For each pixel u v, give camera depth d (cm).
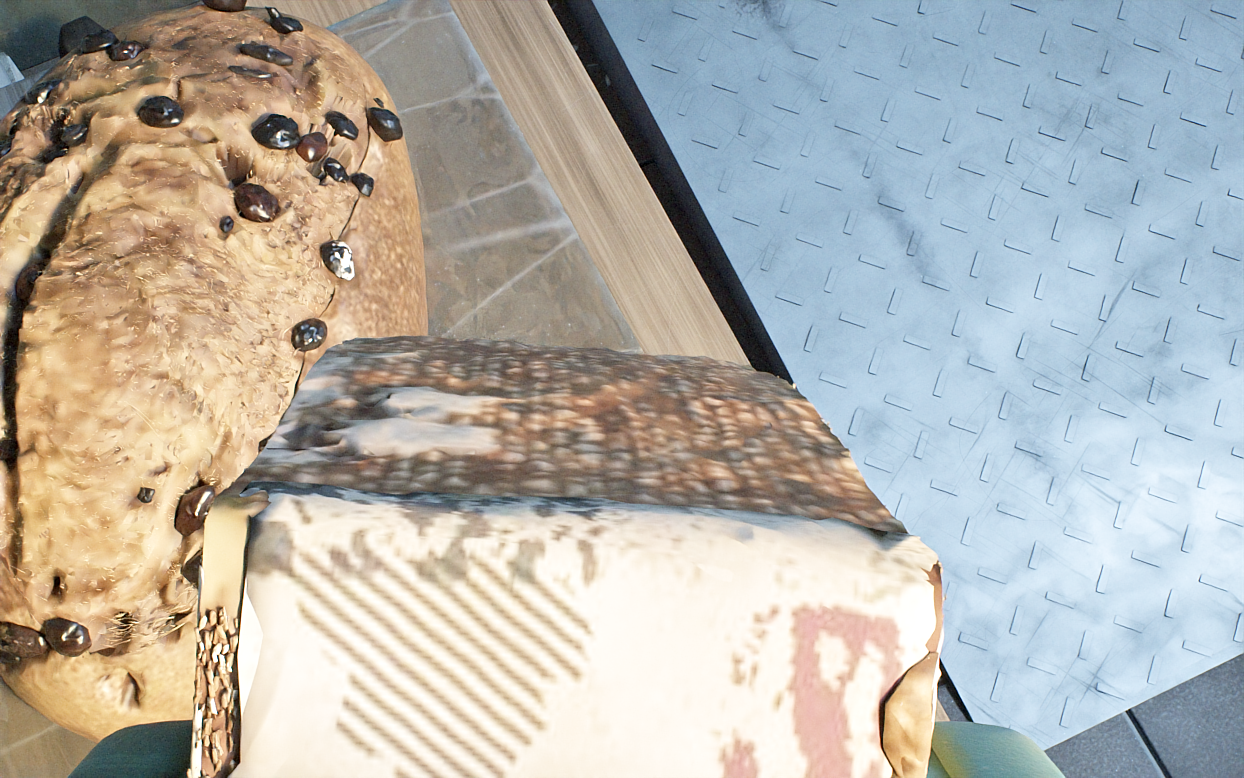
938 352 134.0
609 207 50.1
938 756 8.5
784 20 142.4
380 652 6.8
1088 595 128.5
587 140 51.0
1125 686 126.5
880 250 136.5
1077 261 136.4
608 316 48.6
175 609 39.1
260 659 6.8
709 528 7.1
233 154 41.9
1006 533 129.8
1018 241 136.8
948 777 8.2
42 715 44.8
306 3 53.5
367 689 6.8
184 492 39.2
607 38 143.5
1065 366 133.8
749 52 141.6
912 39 142.1
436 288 49.2
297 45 44.8
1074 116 140.1
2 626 39.2
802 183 138.2
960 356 134.0
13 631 39.0
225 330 39.5
